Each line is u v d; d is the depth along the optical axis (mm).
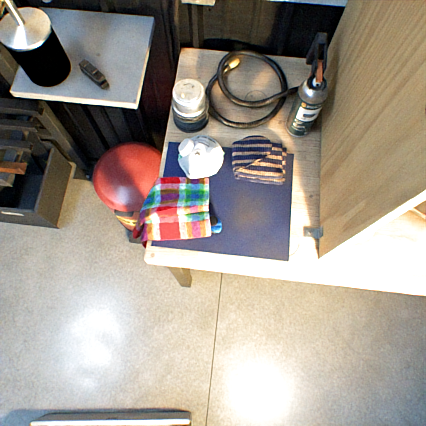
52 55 798
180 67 1006
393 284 816
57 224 1799
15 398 1554
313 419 1523
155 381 1572
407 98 485
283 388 1561
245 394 1554
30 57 772
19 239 1776
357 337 1624
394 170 500
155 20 974
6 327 1646
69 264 1736
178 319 1653
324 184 851
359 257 835
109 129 1573
